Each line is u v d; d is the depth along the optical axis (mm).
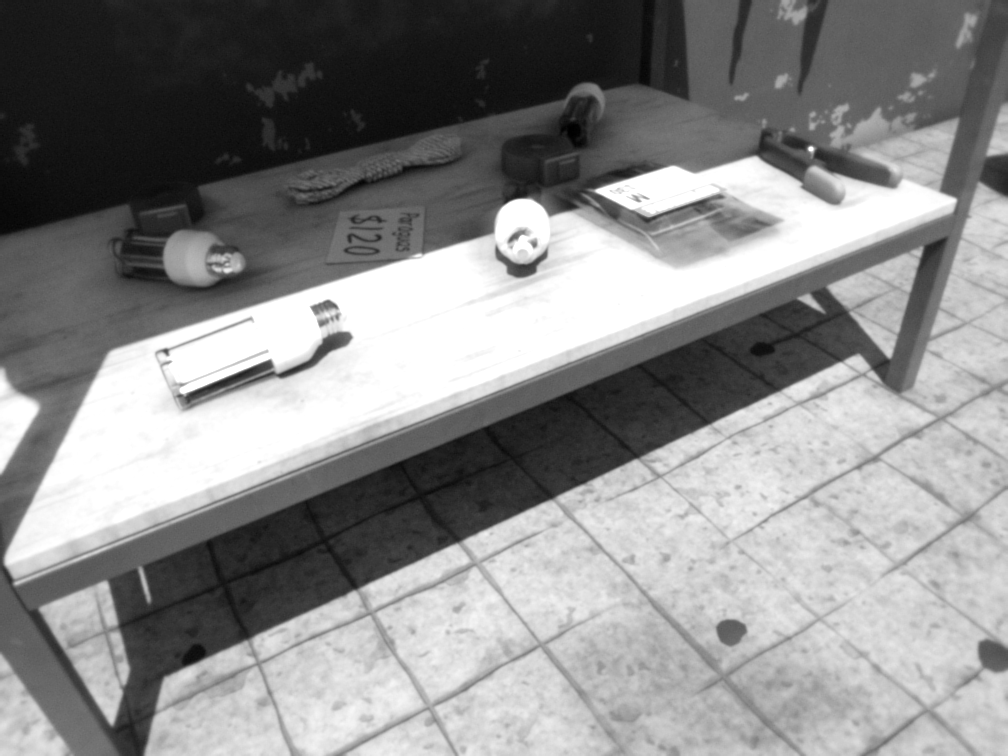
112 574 469
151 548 474
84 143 835
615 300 630
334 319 566
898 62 1463
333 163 905
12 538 446
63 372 583
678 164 857
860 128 1500
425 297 647
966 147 737
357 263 701
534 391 580
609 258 688
